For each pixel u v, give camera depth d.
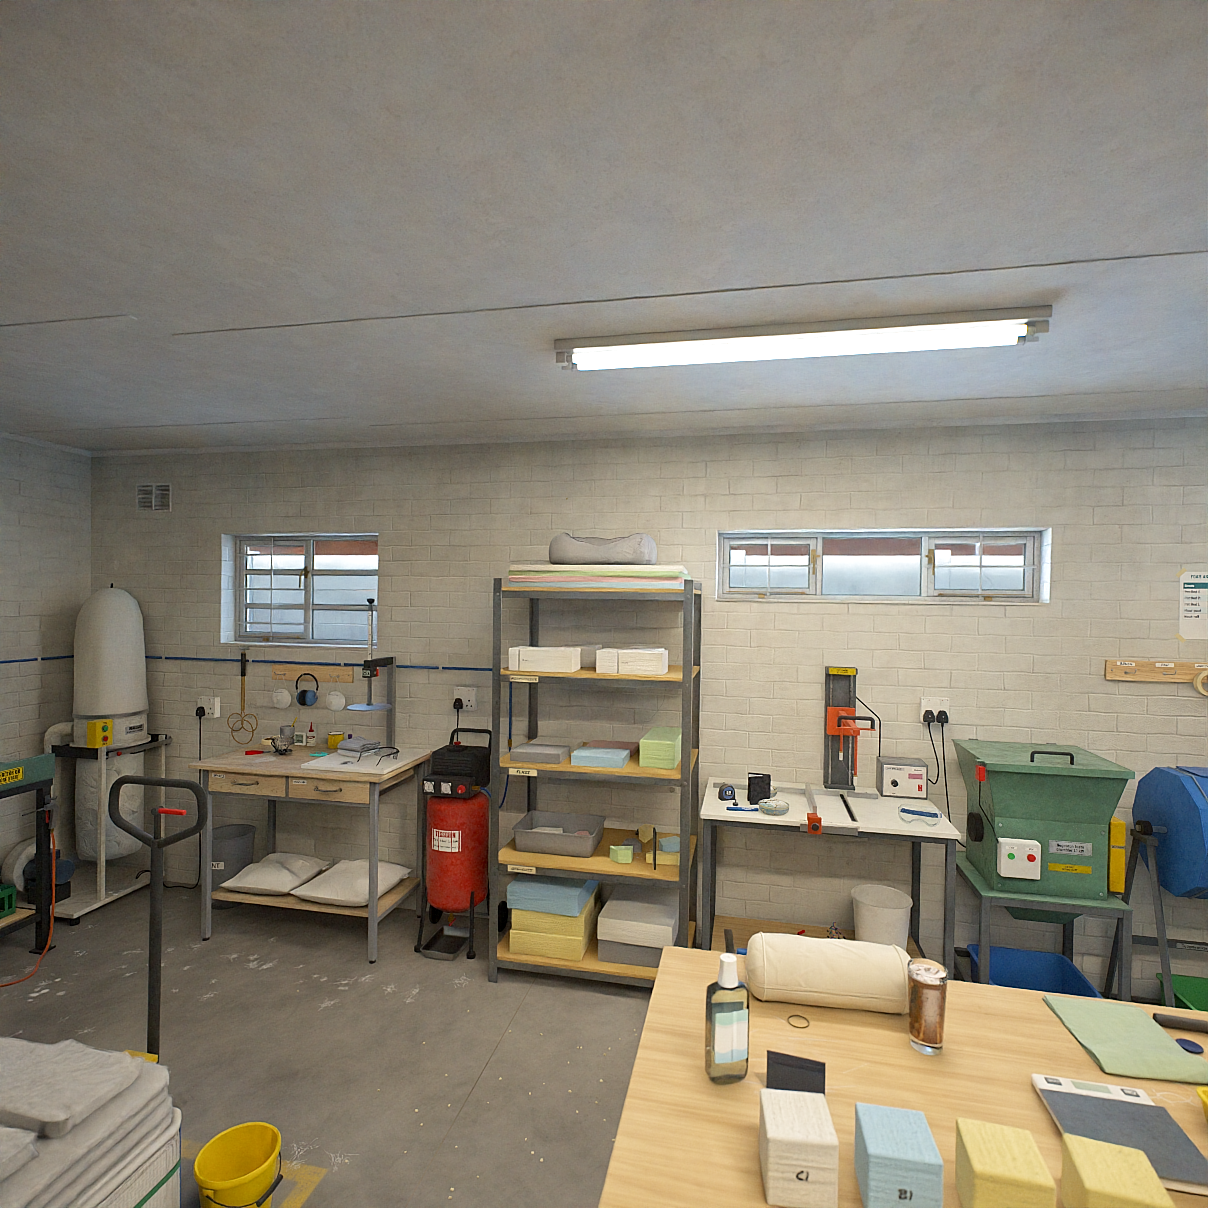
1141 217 1.534
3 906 3.307
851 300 1.970
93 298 2.032
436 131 1.281
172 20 1.044
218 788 3.426
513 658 3.104
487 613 3.714
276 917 3.709
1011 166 1.361
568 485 3.612
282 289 1.952
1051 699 3.142
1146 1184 0.914
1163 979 2.591
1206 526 3.008
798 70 1.123
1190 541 3.021
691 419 3.282
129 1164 1.532
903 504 3.267
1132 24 1.028
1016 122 1.238
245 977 3.126
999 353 2.370
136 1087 1.606
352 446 3.857
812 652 3.361
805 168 1.375
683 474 3.485
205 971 3.171
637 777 2.966
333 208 1.540
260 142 1.321
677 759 3.107
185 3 1.014
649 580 2.981
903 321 2.064
